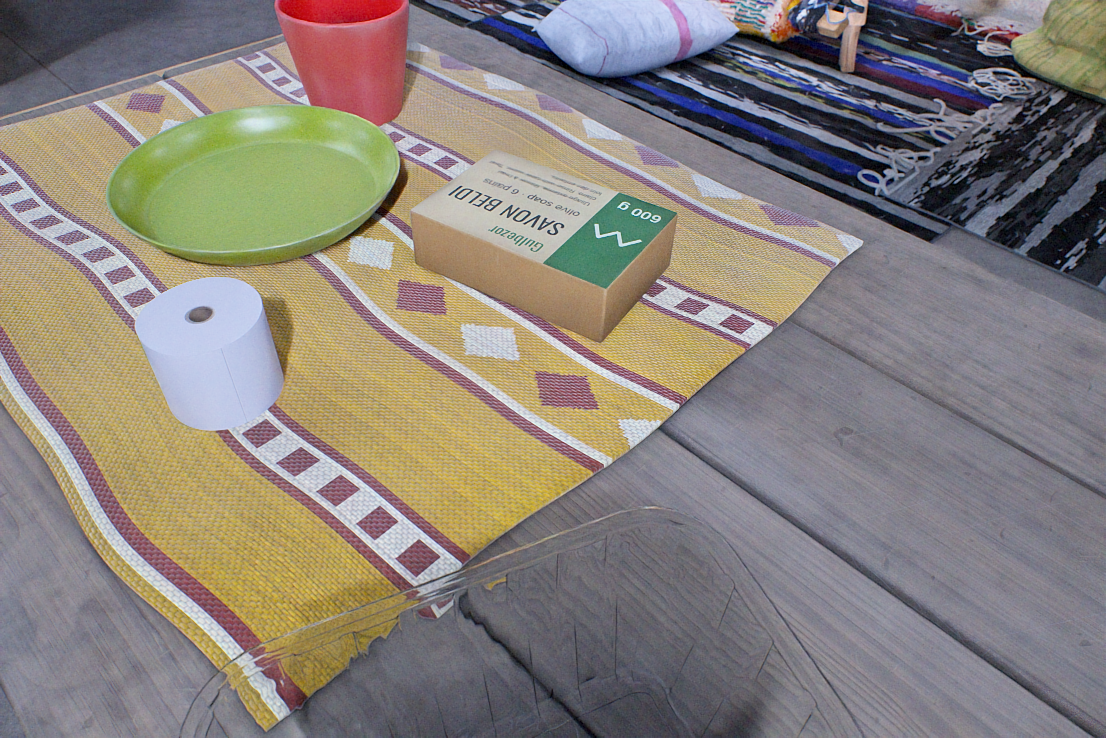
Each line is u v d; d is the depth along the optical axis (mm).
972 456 463
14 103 2250
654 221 540
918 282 579
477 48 847
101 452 442
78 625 375
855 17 2433
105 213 609
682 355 510
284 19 644
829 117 2305
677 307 547
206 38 2595
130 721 344
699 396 492
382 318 531
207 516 415
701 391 495
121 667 361
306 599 382
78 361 494
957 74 2535
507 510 422
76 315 525
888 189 2025
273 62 800
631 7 2390
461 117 732
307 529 412
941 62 2599
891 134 2243
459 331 524
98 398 472
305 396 479
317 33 637
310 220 599
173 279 555
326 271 566
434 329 525
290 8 685
